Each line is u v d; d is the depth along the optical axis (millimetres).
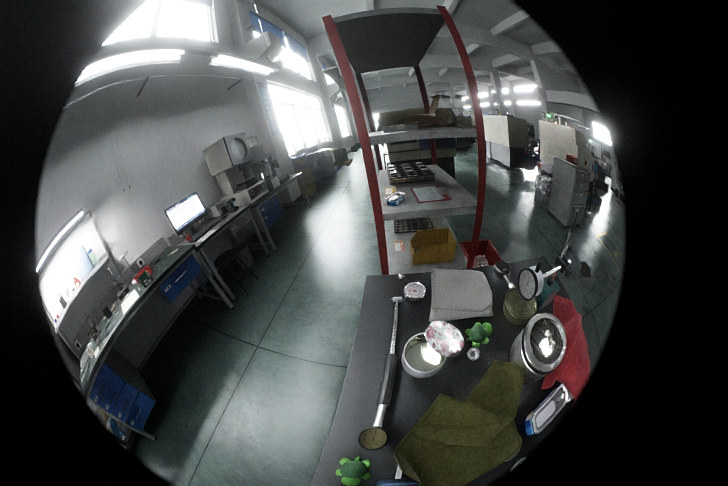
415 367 244
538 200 1598
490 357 195
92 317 459
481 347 222
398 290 418
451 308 315
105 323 526
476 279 330
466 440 83
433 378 218
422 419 159
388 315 367
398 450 121
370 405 212
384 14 297
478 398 143
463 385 181
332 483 84
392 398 212
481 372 182
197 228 1966
